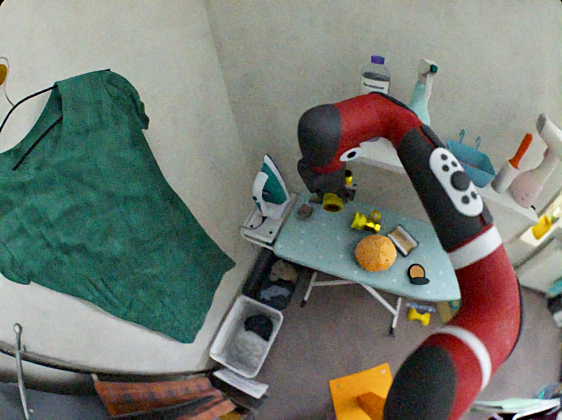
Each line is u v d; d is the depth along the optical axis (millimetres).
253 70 609
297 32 452
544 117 189
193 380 669
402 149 287
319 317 1376
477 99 354
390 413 143
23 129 163
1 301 132
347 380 1071
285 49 511
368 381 1041
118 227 400
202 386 690
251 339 1322
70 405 167
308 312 1407
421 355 146
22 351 85
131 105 347
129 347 548
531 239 536
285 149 858
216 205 903
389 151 521
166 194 534
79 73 235
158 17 330
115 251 395
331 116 304
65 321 314
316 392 1058
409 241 702
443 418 92
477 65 285
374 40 391
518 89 242
